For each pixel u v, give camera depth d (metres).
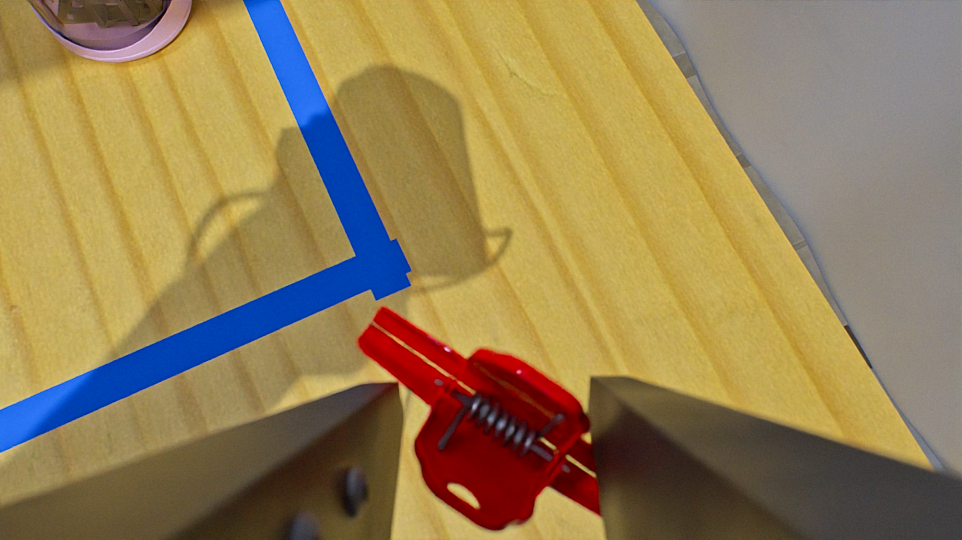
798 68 0.308
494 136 0.371
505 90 0.380
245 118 0.368
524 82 0.382
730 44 0.348
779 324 0.346
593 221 0.358
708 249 0.356
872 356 0.338
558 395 0.094
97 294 0.335
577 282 0.348
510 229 0.355
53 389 0.321
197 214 0.350
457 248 0.351
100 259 0.341
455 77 0.381
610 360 0.336
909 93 0.264
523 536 0.310
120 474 0.054
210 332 0.332
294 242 0.348
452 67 0.383
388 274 0.344
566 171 0.367
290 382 0.326
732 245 0.358
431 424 0.113
